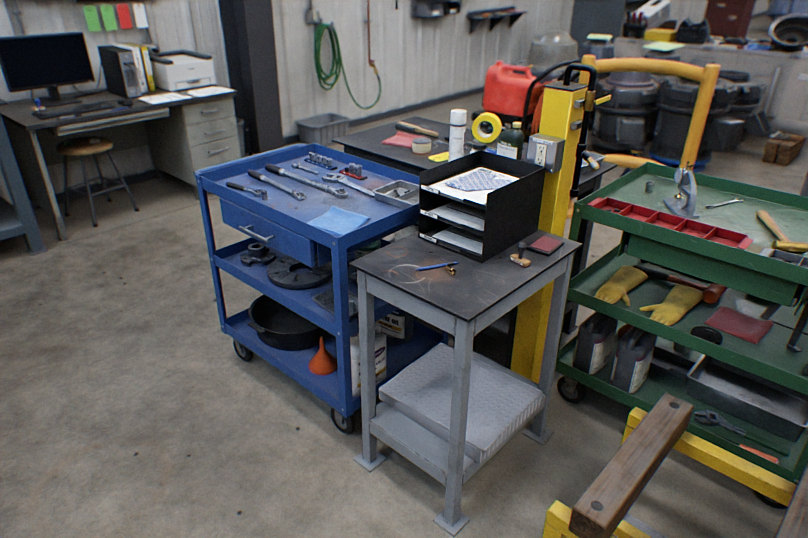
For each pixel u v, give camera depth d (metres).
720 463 1.777
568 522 1.569
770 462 1.973
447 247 1.906
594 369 2.393
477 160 2.088
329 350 2.547
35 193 3.838
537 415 2.300
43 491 2.103
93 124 3.666
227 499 2.072
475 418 2.033
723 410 2.244
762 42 6.201
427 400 2.109
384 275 1.758
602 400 2.538
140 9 4.283
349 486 2.123
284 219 2.012
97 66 4.260
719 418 2.196
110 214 4.189
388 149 2.766
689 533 1.978
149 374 2.659
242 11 4.763
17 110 3.692
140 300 3.201
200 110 4.175
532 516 2.023
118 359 2.752
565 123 1.905
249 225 2.164
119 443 2.298
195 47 4.717
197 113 4.166
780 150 5.216
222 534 1.952
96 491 2.102
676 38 6.371
